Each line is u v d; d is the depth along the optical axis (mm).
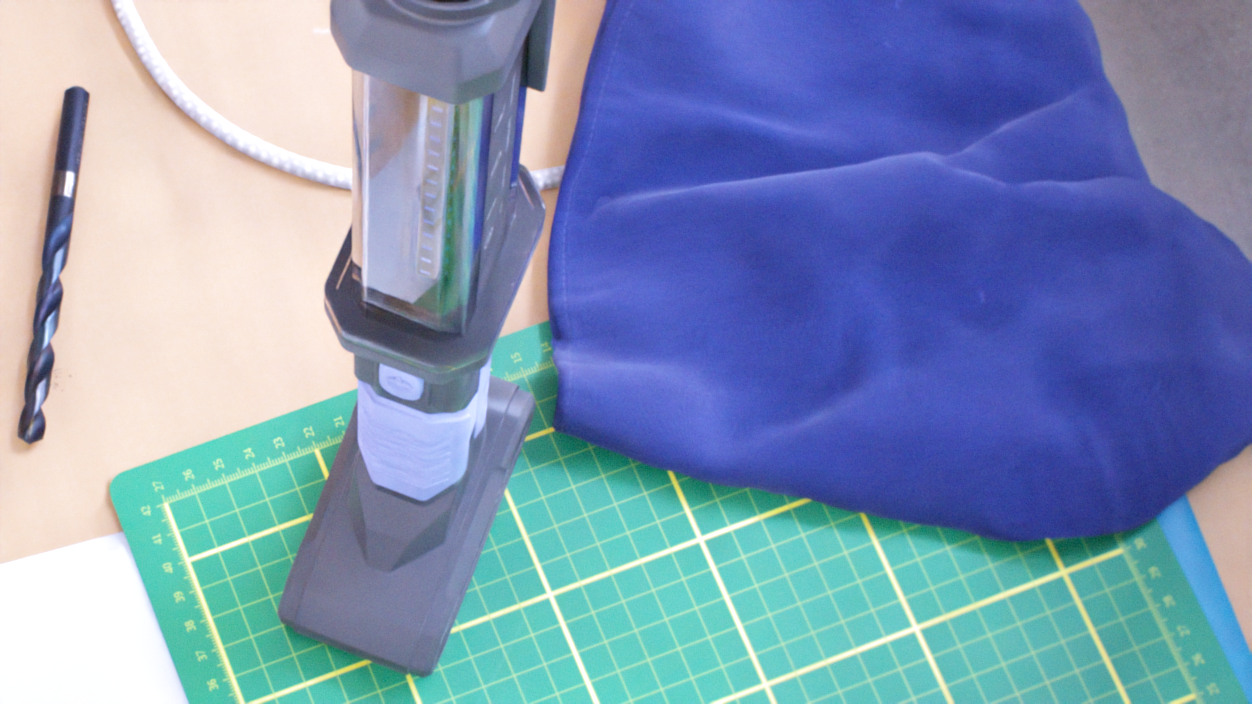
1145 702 984
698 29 1050
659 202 1035
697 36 1050
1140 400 1002
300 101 1070
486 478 975
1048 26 1069
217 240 1051
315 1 1084
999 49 1065
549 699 987
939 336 1013
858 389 1006
